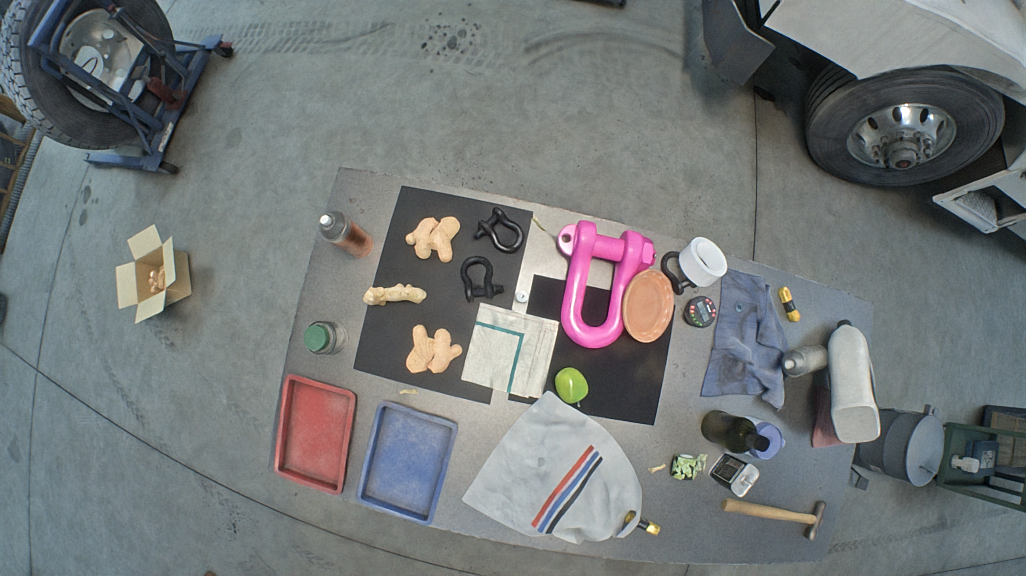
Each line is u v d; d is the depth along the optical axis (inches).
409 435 31.55
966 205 52.67
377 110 72.23
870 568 59.17
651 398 32.10
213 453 62.74
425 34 74.99
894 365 65.95
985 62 26.67
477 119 71.93
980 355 66.18
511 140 71.34
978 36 24.55
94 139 53.32
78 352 64.66
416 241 32.87
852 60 39.19
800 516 29.63
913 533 59.97
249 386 64.76
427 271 33.47
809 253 69.15
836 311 33.39
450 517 30.76
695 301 31.94
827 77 52.31
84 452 61.29
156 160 64.47
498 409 32.09
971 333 67.03
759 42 45.46
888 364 65.99
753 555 30.04
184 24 77.46
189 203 69.65
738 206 70.19
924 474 44.23
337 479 30.90
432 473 31.14
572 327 30.92
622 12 76.52
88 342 65.07
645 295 31.53
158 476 61.50
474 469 31.38
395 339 32.69
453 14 75.85
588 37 75.16
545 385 32.22
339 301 33.16
